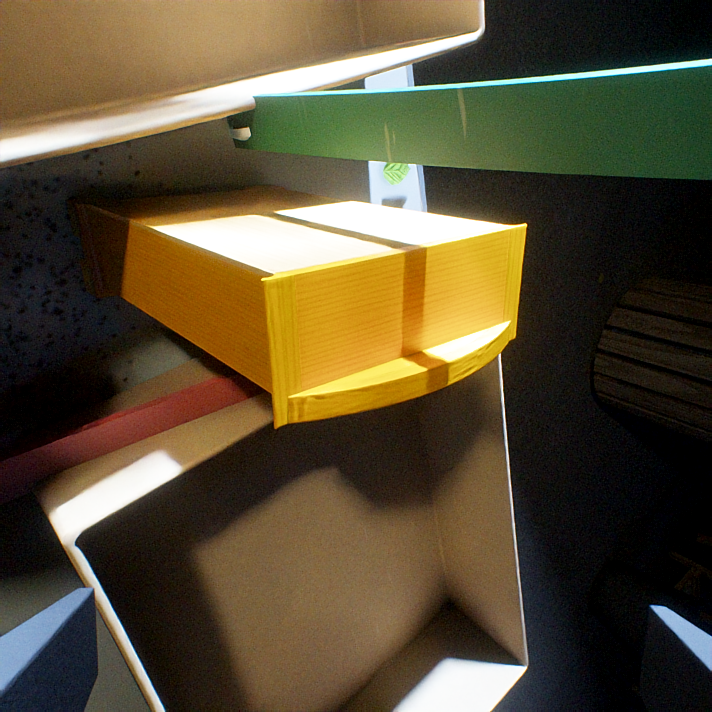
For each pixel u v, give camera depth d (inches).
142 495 7.99
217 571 12.80
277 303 5.06
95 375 10.15
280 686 15.12
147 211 8.23
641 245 76.53
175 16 9.22
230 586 13.15
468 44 9.27
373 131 5.93
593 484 88.55
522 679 91.08
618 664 114.66
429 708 16.60
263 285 4.94
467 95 4.88
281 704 15.33
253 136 7.78
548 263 65.44
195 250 6.30
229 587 13.14
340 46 11.04
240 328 5.94
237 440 8.67
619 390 73.00
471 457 14.54
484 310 6.89
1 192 8.66
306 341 5.38
